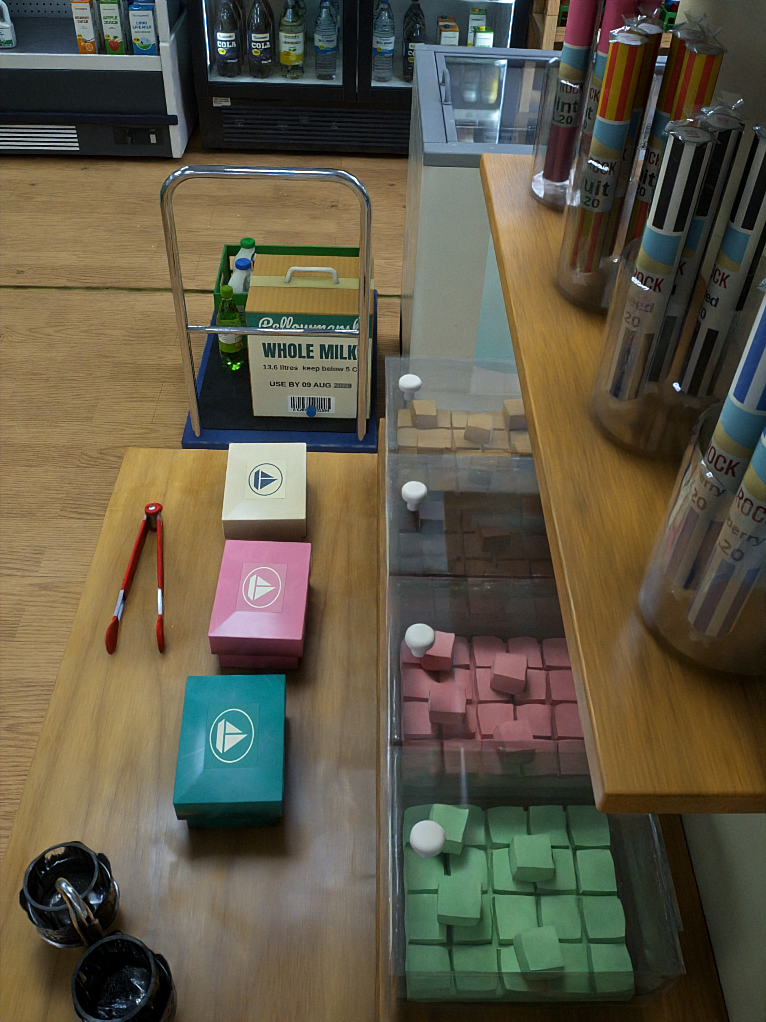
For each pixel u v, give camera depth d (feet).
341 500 3.340
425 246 6.256
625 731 1.258
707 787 1.199
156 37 11.502
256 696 2.511
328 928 2.236
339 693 2.738
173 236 5.989
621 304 2.067
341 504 3.325
